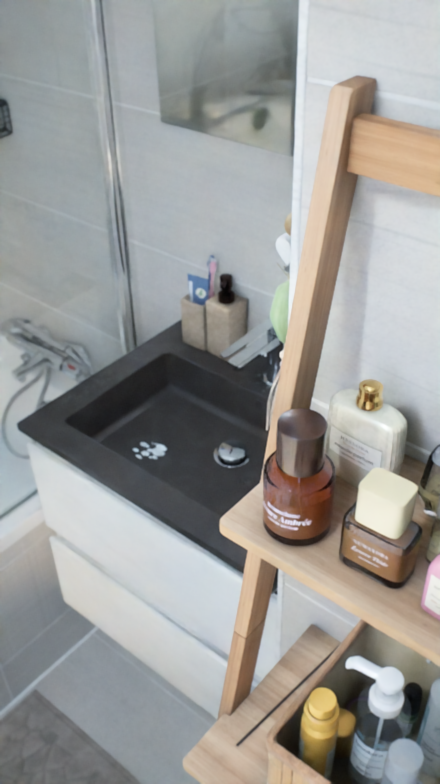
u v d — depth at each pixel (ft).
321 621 3.081
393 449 2.052
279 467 1.939
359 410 2.063
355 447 2.118
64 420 4.729
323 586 1.935
